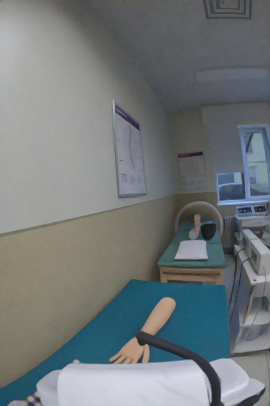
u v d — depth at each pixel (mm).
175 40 1195
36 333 401
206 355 366
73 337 509
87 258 775
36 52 444
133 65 1587
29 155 510
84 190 804
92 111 879
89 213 829
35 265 495
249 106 2356
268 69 1270
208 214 2957
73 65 689
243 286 1044
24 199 489
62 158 671
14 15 230
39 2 296
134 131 1451
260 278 645
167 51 1392
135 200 1384
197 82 1971
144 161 1657
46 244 560
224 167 2764
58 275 588
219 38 1044
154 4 702
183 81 2025
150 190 1768
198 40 1148
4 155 411
